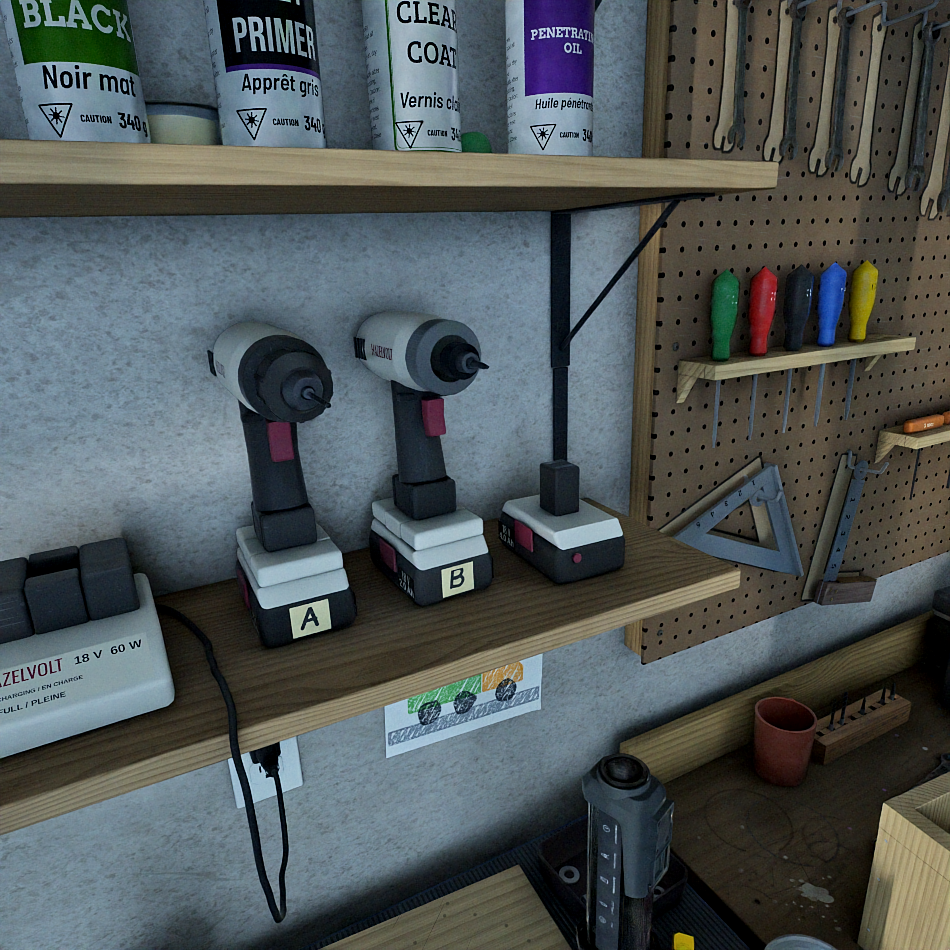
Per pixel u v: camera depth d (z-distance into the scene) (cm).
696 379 76.8
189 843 70.3
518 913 75.9
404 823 82.8
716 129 71.3
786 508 88.0
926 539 112.1
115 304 54.7
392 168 38.8
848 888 80.1
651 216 73.6
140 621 48.4
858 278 82.4
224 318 58.6
